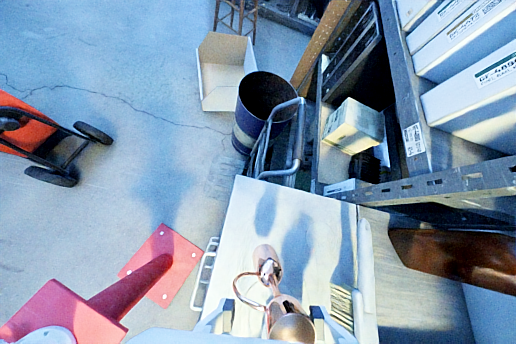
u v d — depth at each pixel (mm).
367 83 596
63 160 1037
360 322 237
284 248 301
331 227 337
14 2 1300
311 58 905
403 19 388
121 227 997
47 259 875
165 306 919
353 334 248
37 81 1151
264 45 1854
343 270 315
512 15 234
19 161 982
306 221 329
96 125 1151
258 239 296
